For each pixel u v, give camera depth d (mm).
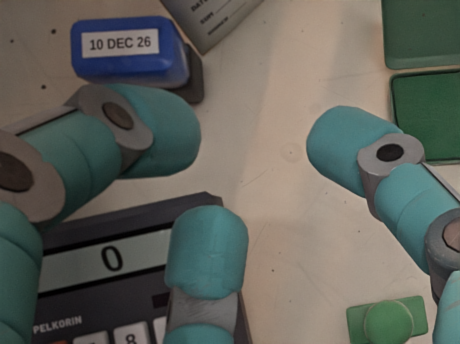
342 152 174
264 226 378
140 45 318
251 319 372
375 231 383
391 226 159
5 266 90
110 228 340
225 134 382
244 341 354
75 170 118
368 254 381
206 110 383
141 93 150
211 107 383
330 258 379
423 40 375
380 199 162
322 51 393
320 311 375
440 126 382
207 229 186
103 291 348
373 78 393
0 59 377
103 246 341
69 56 380
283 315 373
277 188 381
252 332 371
